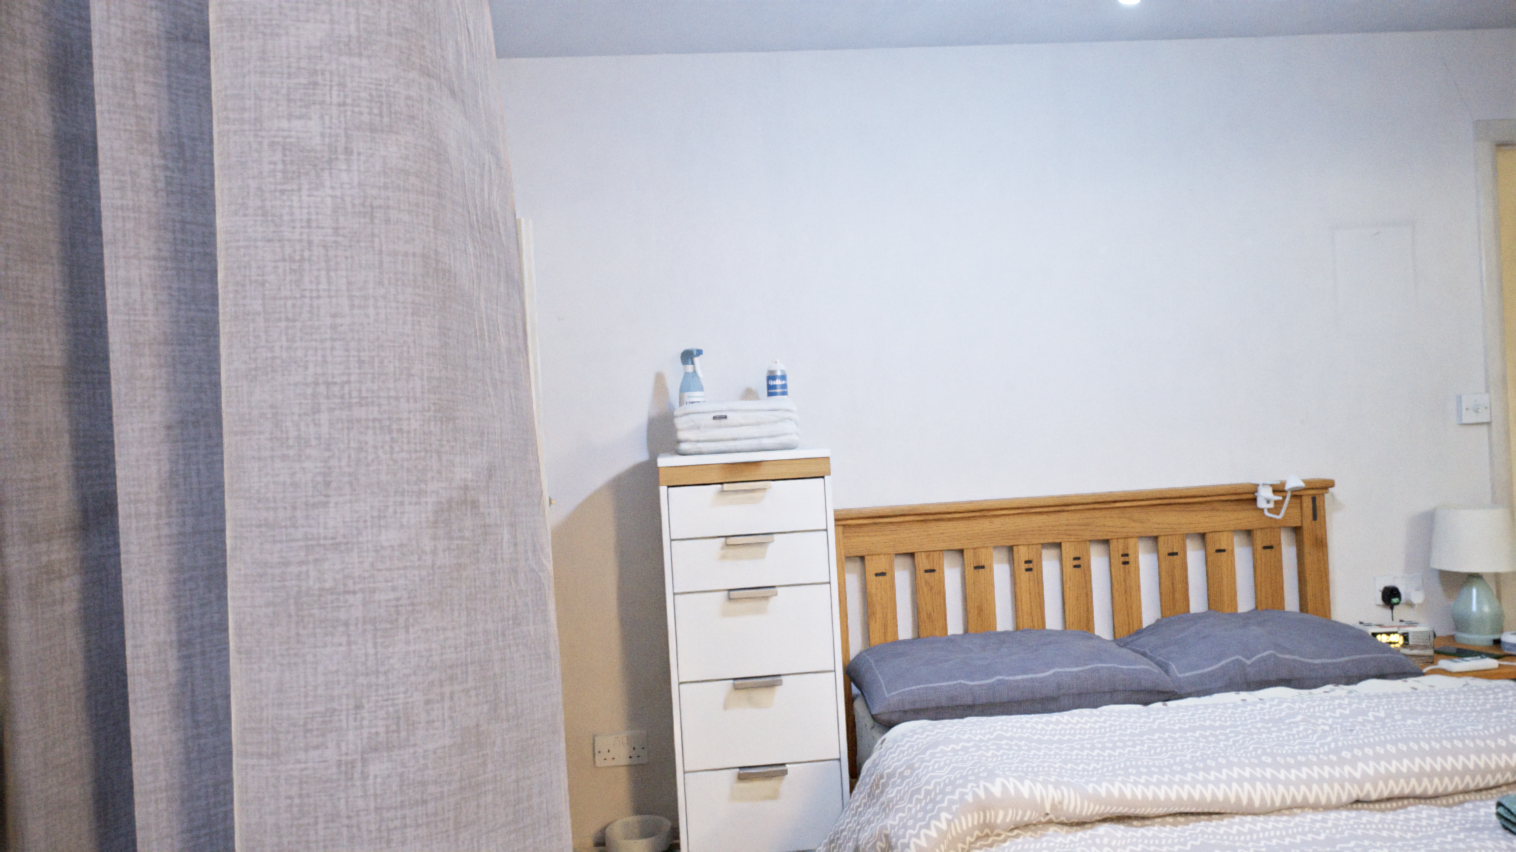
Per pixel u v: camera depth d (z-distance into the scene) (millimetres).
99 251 510
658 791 2980
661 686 2980
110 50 454
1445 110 3169
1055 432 3073
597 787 2966
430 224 450
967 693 2476
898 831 1803
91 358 505
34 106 482
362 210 433
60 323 490
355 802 422
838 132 3015
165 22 471
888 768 2009
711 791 2466
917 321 3037
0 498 461
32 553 471
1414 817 1753
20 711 464
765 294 2999
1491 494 3185
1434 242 3168
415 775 430
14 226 469
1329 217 3140
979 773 1808
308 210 427
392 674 428
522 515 490
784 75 3001
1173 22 2959
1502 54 3183
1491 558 2935
